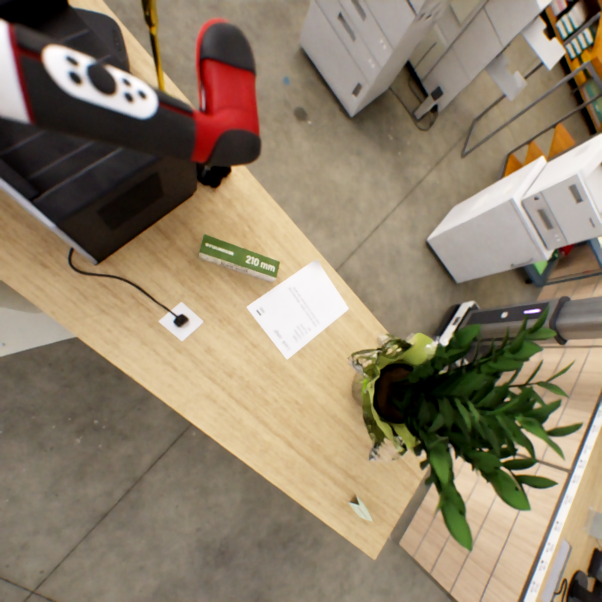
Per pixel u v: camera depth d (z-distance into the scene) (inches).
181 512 61.29
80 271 25.41
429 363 24.73
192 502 62.26
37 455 51.65
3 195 23.58
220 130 16.62
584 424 69.77
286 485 33.20
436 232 90.06
